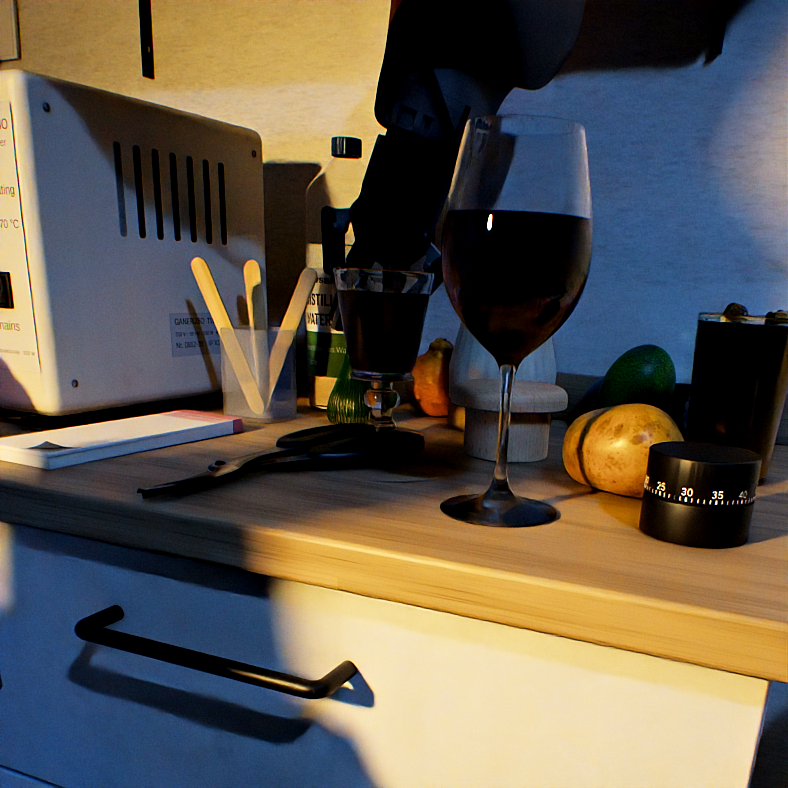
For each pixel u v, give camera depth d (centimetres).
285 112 92.0
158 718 57.3
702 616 38.3
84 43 98.9
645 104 78.0
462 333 77.1
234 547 47.8
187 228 77.0
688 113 76.9
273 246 97.9
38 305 65.1
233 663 48.0
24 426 71.1
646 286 83.3
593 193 82.4
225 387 86.4
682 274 81.6
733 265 79.6
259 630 51.1
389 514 50.5
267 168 95.0
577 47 78.6
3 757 66.0
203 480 52.3
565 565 43.1
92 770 62.0
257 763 54.9
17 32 101.5
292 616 49.7
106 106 66.3
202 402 88.3
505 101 82.8
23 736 64.0
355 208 74.3
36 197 62.5
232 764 55.9
